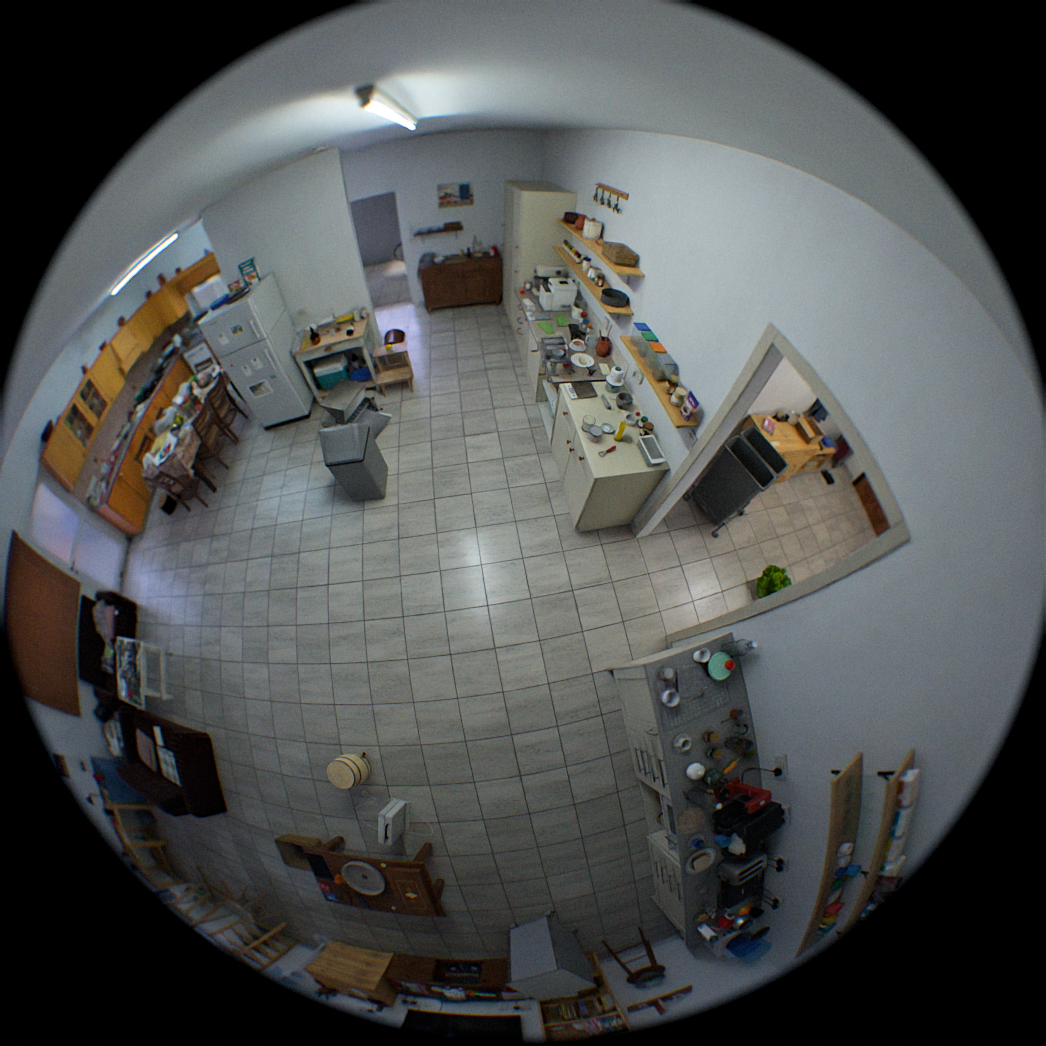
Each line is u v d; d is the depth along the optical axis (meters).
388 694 2.175
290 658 2.207
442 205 3.262
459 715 2.145
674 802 1.170
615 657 2.396
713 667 1.463
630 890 1.338
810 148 0.203
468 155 2.627
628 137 1.249
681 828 1.073
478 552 2.771
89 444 1.462
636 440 2.255
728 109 0.242
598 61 0.185
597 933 1.053
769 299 0.982
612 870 1.477
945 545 0.403
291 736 1.879
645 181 1.384
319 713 2.024
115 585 1.998
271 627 2.309
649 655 2.356
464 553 2.761
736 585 2.690
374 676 2.231
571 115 0.964
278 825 1.389
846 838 0.350
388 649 2.345
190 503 2.821
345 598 2.509
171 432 2.402
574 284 2.859
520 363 3.949
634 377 2.357
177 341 3.128
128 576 2.215
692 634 2.055
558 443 2.888
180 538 2.592
